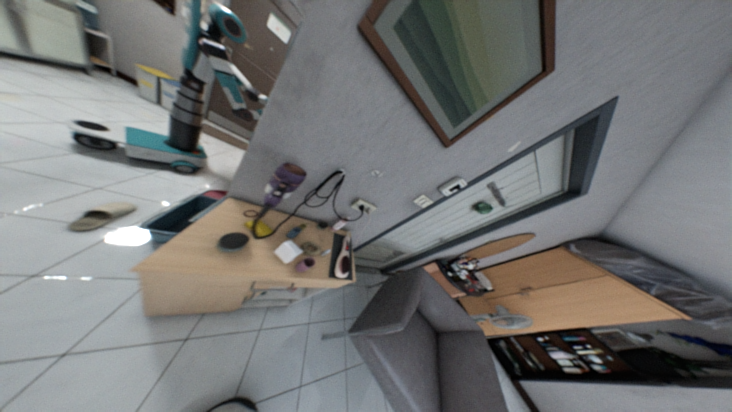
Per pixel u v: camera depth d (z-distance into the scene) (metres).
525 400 1.597
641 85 0.467
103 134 0.895
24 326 0.472
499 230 1.242
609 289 1.512
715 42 0.405
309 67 0.330
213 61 0.769
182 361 0.588
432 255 1.509
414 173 0.617
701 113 0.577
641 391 1.260
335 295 1.207
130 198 0.883
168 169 1.167
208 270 0.359
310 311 1.005
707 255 1.083
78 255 0.629
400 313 0.702
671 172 0.803
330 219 0.783
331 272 0.573
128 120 1.289
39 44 1.111
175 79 1.678
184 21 1.432
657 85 0.475
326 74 0.343
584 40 0.362
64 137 0.917
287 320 0.891
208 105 1.941
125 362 0.522
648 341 1.350
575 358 1.666
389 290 1.042
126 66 1.594
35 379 0.430
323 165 0.527
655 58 0.414
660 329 1.455
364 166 0.555
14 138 0.781
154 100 1.638
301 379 0.743
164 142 1.109
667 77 0.460
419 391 0.667
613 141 0.637
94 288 0.594
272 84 1.871
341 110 0.404
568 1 0.309
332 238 0.739
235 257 0.416
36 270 0.551
